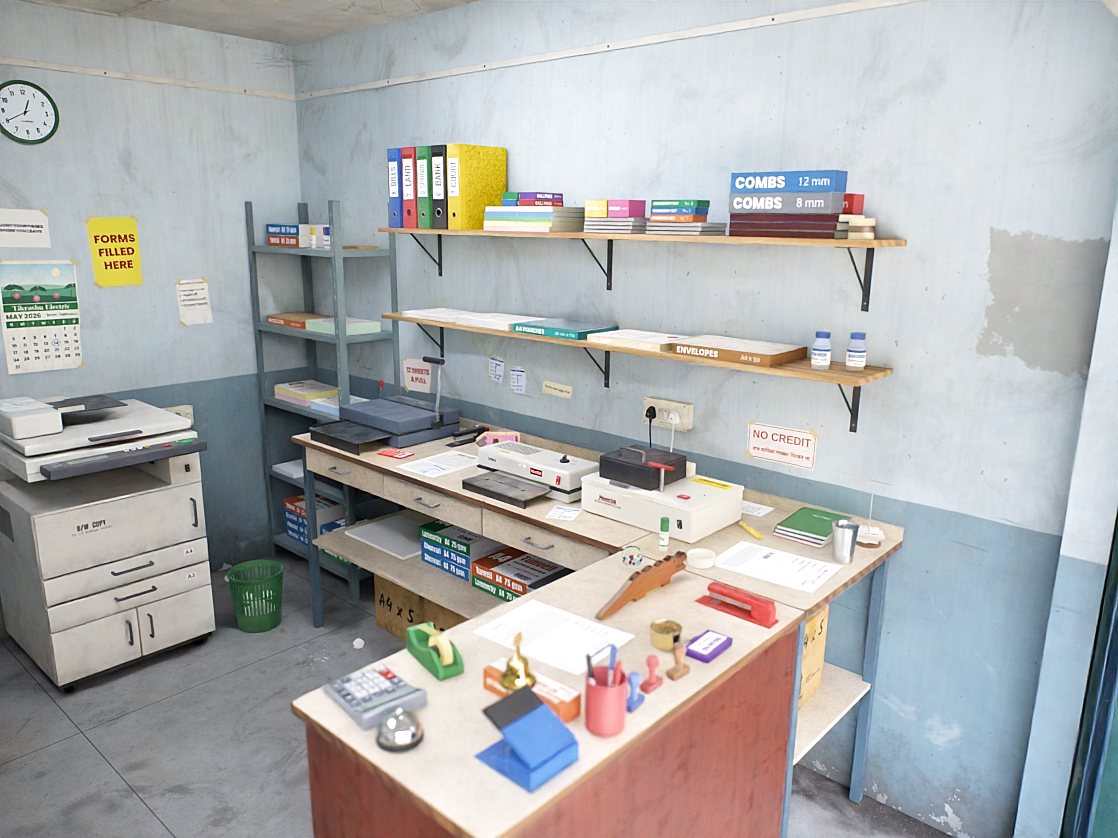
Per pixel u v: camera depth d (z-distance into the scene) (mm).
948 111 2150
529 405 3376
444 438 3475
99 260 3589
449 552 3227
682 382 2852
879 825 2512
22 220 3353
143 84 3604
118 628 3191
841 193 2189
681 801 1678
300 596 3978
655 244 2831
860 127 2307
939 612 2386
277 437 4369
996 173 2100
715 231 2565
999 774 2348
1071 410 2076
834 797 2632
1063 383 2078
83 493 3141
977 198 2139
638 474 2486
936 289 2243
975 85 2098
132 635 3206
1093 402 1920
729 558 2270
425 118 3508
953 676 2390
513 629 1860
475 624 1883
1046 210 2040
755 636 1845
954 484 2298
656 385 2929
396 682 1608
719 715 1742
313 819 1618
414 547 3475
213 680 3249
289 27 3678
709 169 2645
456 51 3318
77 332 3571
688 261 2754
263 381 4222
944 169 2180
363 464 3143
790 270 2517
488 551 3221
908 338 2315
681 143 2697
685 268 2767
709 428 2809
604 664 1720
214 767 2737
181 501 3293
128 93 3566
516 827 1267
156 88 3646
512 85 3147
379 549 3480
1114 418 1897
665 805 1630
